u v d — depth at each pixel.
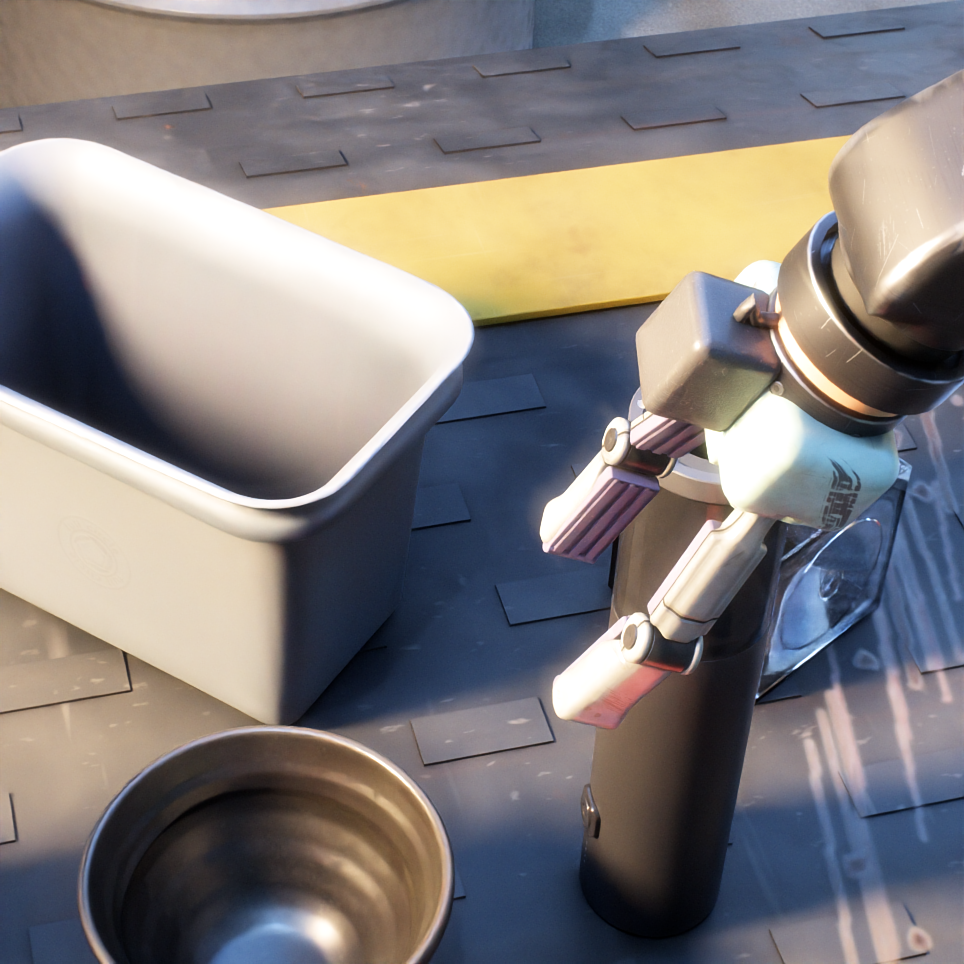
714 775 0.725
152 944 0.728
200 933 0.748
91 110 1.198
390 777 0.734
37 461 0.807
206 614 0.811
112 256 0.875
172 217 0.853
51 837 0.801
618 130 1.145
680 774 0.720
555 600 0.895
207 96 1.213
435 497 0.935
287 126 1.166
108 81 2.133
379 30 2.114
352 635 0.851
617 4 2.617
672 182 1.095
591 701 0.548
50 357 0.908
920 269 0.437
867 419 0.480
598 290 1.031
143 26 2.078
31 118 1.189
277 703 0.824
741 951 0.779
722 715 0.705
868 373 0.463
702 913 0.782
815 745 0.848
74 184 0.869
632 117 1.158
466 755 0.835
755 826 0.819
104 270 0.882
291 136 1.152
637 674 0.536
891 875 0.805
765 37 1.276
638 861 0.753
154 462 0.739
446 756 0.834
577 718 0.554
